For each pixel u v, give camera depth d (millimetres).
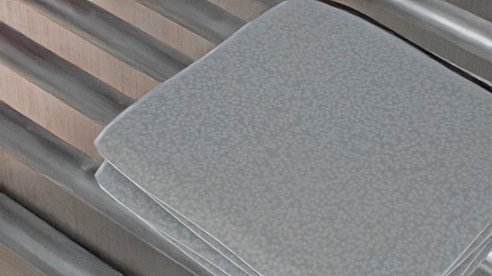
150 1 597
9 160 1069
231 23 576
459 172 474
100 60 885
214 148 481
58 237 477
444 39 596
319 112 498
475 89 511
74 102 543
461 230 454
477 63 650
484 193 466
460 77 517
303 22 539
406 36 673
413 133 491
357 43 530
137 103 497
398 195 465
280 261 441
